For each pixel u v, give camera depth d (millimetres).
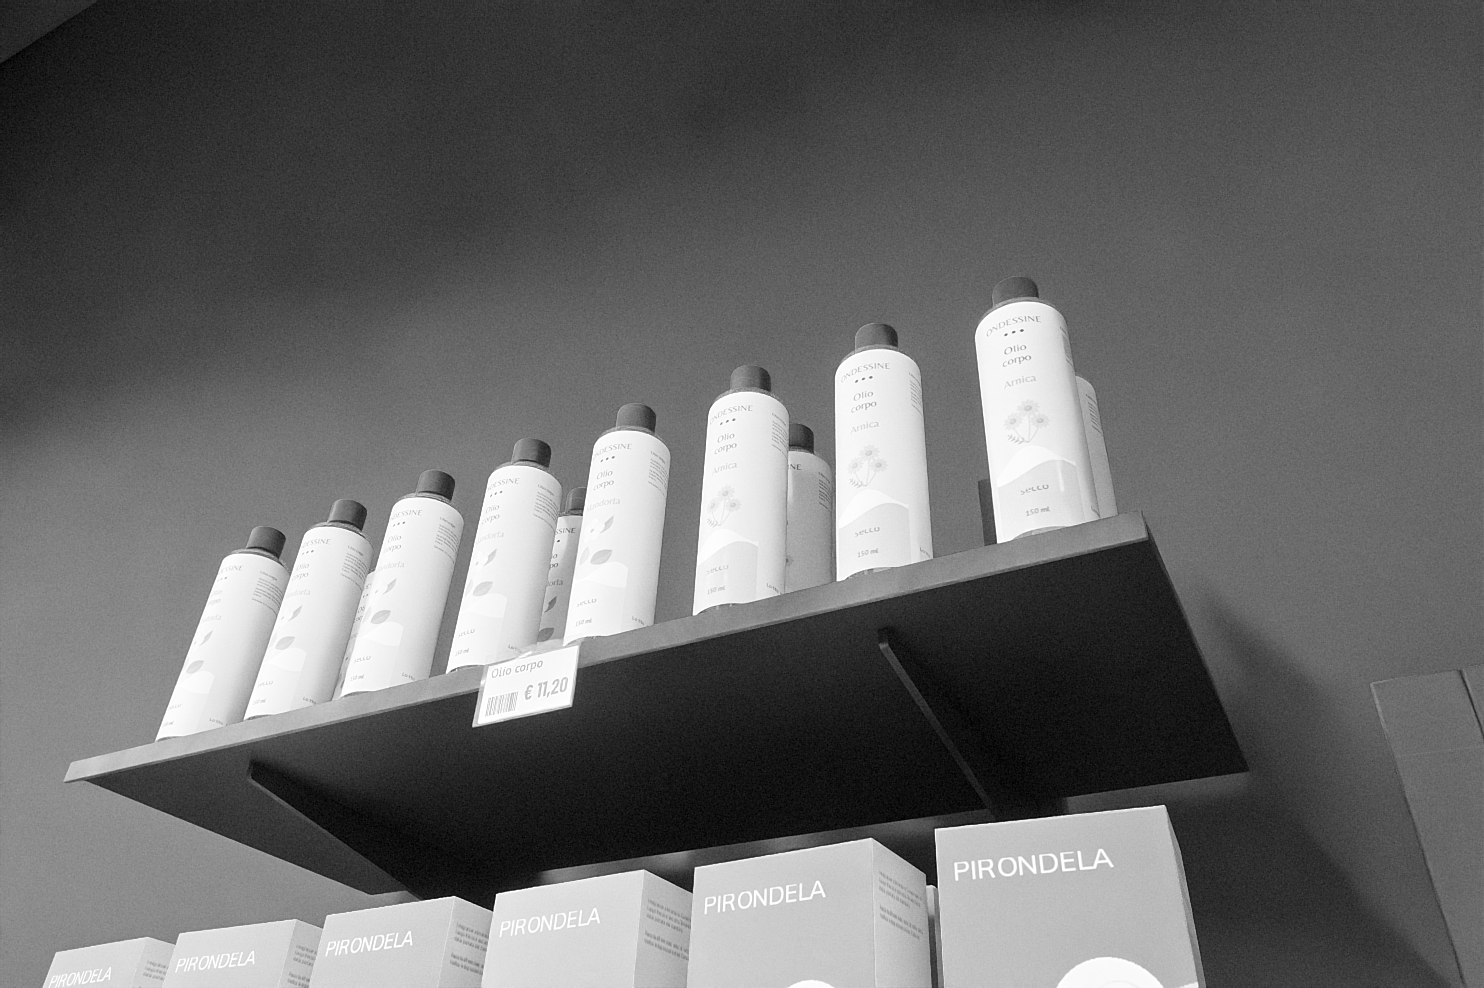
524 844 707
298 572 677
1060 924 362
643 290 1094
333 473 1180
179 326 1588
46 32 3191
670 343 1027
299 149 1745
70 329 1791
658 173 1199
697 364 992
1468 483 617
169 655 1139
